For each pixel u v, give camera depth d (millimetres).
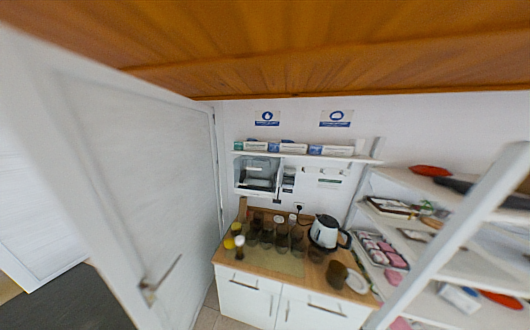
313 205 897
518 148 257
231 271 634
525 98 508
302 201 906
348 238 630
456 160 626
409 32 257
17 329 788
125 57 374
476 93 534
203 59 374
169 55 359
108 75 306
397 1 198
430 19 227
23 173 874
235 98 754
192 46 317
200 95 773
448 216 616
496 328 436
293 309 623
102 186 313
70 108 260
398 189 733
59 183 242
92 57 378
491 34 245
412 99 587
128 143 370
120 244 353
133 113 376
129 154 375
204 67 402
